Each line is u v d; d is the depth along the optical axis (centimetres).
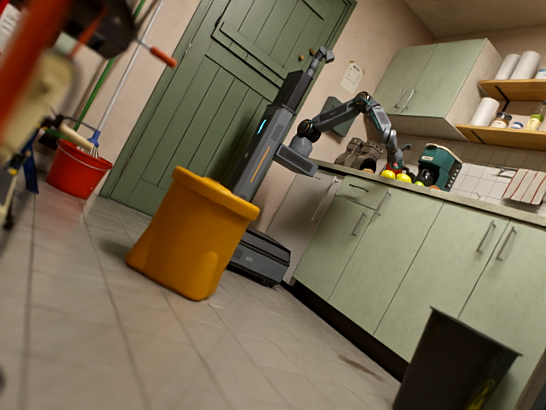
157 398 78.9
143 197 275.8
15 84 46.1
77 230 160.7
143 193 275.2
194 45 266.3
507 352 138.0
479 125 268.1
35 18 45.4
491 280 174.6
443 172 248.9
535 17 279.6
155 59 257.2
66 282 108.7
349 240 248.2
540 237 166.7
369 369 186.0
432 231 206.5
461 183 279.0
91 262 133.6
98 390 72.0
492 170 265.3
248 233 241.9
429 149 252.7
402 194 231.1
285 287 289.1
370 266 227.8
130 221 232.1
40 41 46.2
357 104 240.5
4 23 150.2
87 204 217.0
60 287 103.9
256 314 177.3
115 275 133.4
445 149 245.7
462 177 280.3
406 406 139.9
